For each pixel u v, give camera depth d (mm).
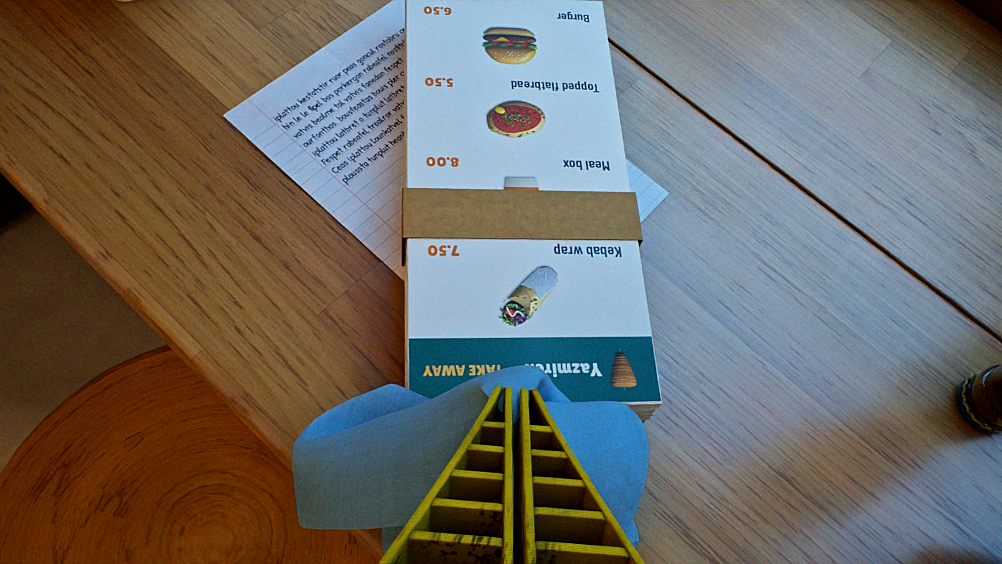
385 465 214
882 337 354
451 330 298
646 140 386
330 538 522
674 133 390
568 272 315
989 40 451
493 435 168
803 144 398
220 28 381
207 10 385
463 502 142
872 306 361
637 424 229
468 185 327
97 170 339
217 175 346
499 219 321
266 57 377
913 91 425
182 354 312
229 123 358
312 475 244
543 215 325
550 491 151
